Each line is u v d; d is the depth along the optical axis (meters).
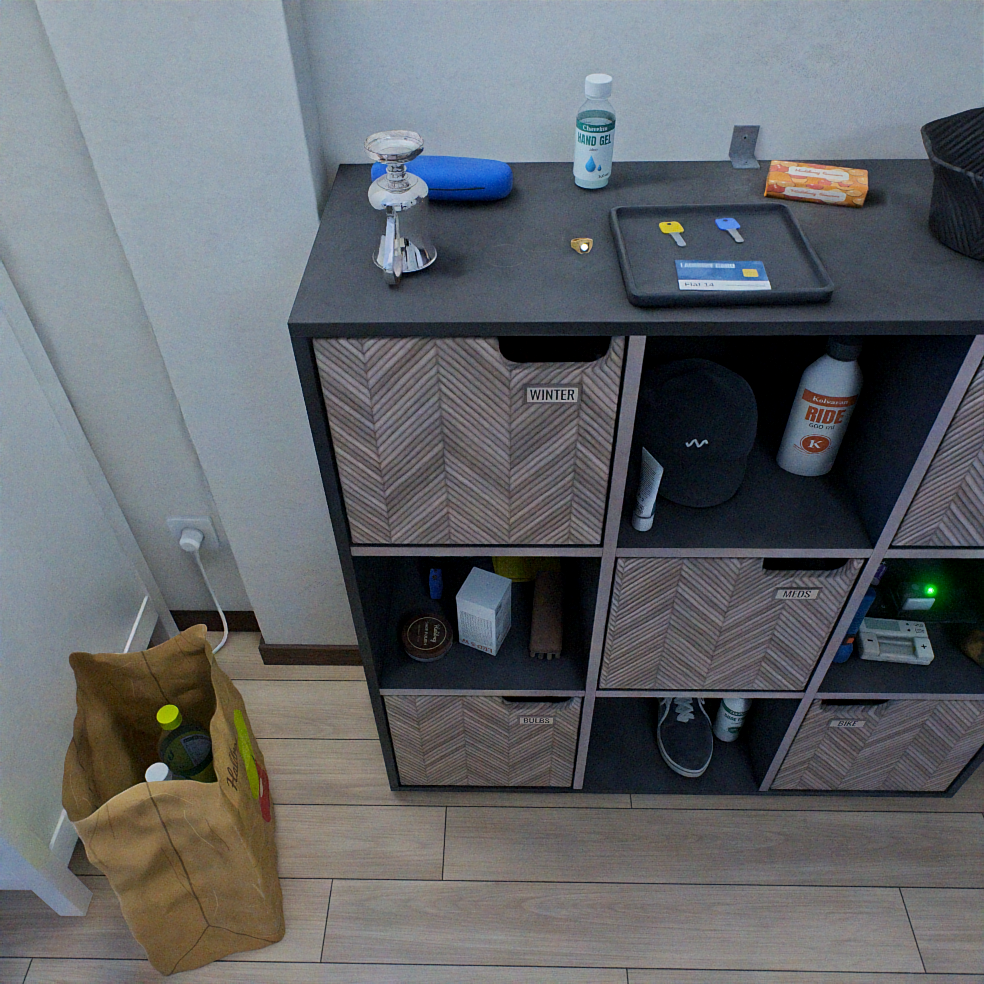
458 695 1.240
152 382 1.276
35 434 1.206
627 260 0.810
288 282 1.056
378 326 0.774
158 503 1.468
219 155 0.941
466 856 1.395
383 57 0.939
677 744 1.451
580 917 1.325
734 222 0.876
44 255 1.125
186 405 1.203
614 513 0.948
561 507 0.945
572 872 1.373
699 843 1.403
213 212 0.990
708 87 0.954
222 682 1.289
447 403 0.840
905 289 0.794
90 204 1.071
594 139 0.904
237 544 1.420
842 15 0.899
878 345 0.972
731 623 1.095
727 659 1.154
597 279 0.816
